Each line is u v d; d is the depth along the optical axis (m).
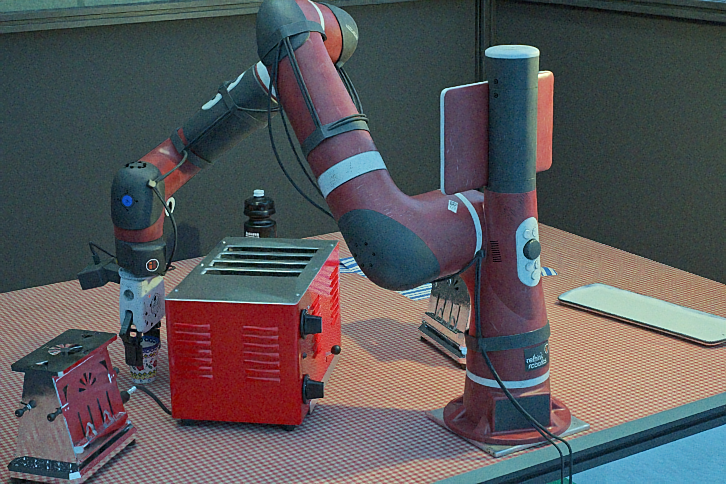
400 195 1.927
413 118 3.291
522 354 1.996
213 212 3.045
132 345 2.235
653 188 2.916
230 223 3.076
